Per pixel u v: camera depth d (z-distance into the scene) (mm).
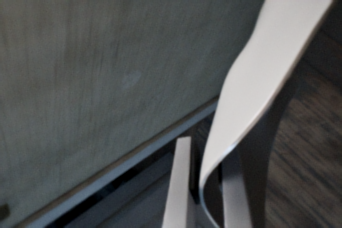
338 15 1135
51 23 452
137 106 872
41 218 911
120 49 619
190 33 781
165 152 2348
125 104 810
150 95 881
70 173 879
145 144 1144
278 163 1634
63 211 1001
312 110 1369
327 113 1328
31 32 439
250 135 195
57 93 579
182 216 125
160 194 2016
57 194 922
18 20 411
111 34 566
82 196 1026
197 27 784
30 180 745
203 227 1965
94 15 502
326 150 1408
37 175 751
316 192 1547
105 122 804
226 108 131
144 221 1885
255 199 193
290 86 224
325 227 1605
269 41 117
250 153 197
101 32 543
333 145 1373
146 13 594
